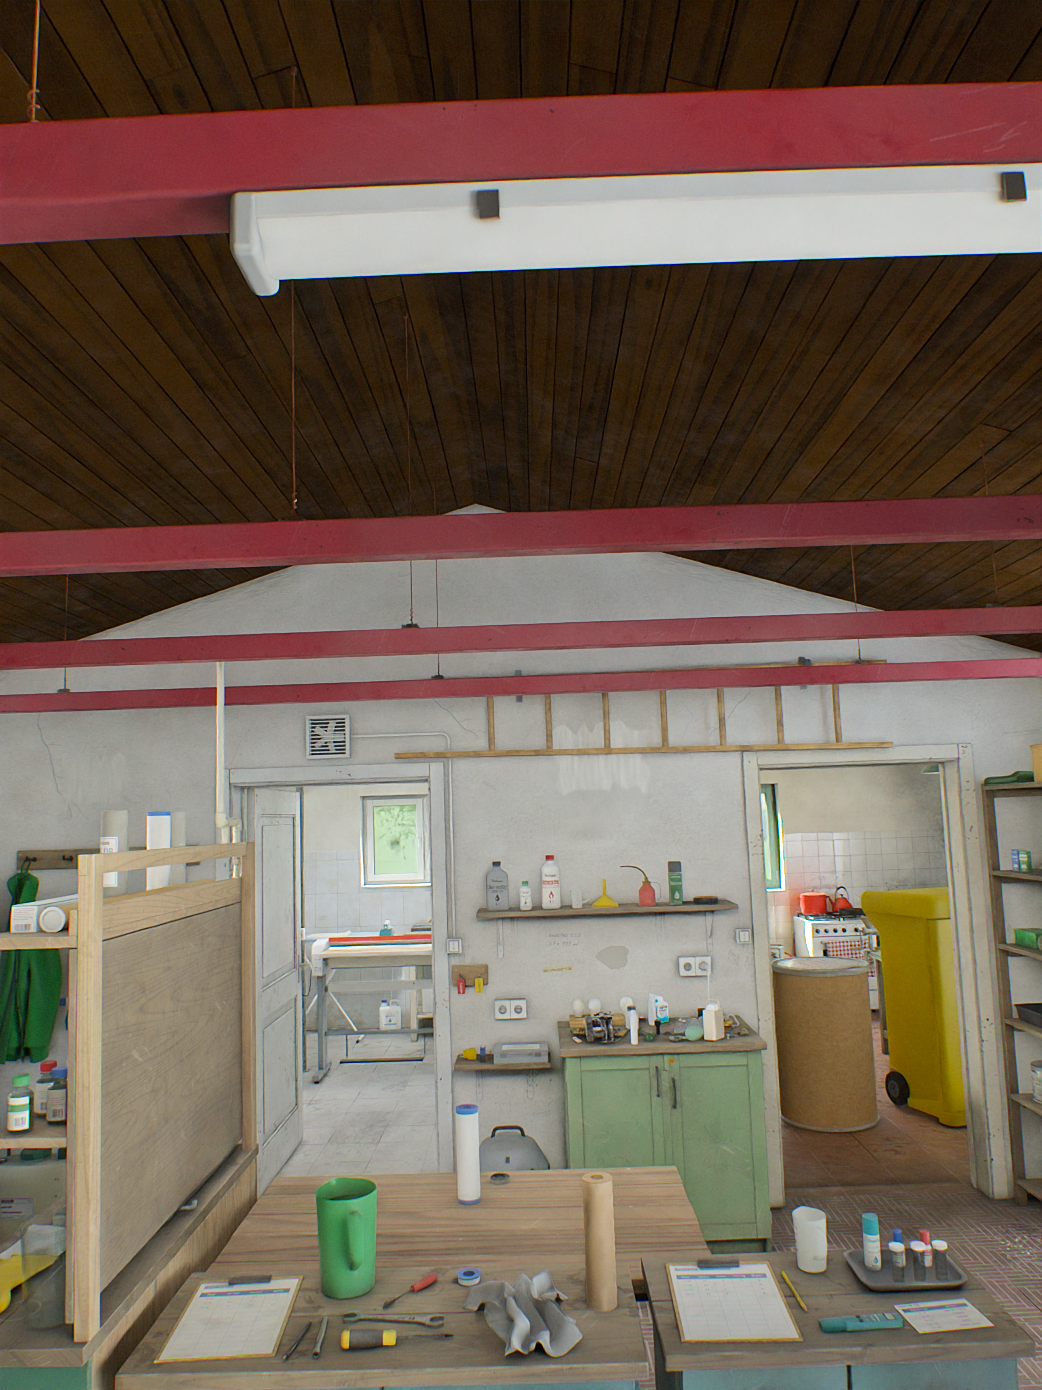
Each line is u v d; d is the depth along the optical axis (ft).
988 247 2.456
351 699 12.395
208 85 6.208
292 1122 17.642
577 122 2.409
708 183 2.369
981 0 4.936
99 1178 5.974
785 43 5.532
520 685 12.379
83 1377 5.709
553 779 15.301
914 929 18.781
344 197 2.378
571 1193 8.675
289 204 2.378
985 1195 14.591
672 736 15.354
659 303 8.563
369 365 10.381
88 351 8.477
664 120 2.406
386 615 15.648
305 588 15.720
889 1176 15.519
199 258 7.801
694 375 9.682
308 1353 5.856
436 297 9.534
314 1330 6.126
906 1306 6.084
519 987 14.934
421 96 6.780
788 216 2.375
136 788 15.378
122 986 6.651
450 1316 6.253
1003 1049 14.501
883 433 9.786
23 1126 5.957
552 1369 5.638
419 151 2.406
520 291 8.999
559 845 15.179
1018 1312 11.168
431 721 15.436
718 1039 13.277
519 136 2.407
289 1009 17.878
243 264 2.415
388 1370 5.655
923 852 30.257
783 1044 18.592
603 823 15.209
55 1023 14.967
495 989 14.935
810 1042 18.100
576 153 2.399
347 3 5.962
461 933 15.042
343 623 15.643
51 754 15.461
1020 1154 14.239
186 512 12.403
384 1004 27.930
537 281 8.752
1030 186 2.357
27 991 14.605
